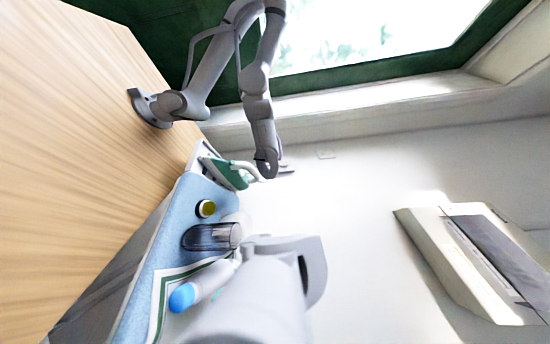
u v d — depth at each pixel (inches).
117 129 10.34
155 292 7.26
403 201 20.44
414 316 13.55
